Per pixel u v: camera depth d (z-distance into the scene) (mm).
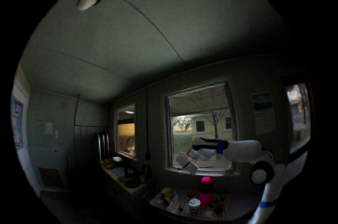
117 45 544
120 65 804
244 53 536
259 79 489
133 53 671
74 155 1119
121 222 483
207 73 835
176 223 568
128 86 1299
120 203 809
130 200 656
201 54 698
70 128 1192
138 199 672
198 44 581
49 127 737
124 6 235
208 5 220
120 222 477
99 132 1647
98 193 1052
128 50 625
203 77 858
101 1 135
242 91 607
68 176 704
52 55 268
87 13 168
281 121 301
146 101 1273
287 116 243
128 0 199
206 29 419
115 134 1793
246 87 582
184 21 383
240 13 170
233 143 325
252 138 498
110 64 754
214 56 697
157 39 547
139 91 1443
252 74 537
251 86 549
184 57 759
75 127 1301
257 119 492
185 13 318
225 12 226
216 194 496
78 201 501
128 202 676
